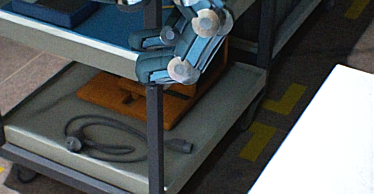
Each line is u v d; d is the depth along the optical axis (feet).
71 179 5.035
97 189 4.939
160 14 3.896
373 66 7.017
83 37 4.525
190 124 5.343
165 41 1.554
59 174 5.079
